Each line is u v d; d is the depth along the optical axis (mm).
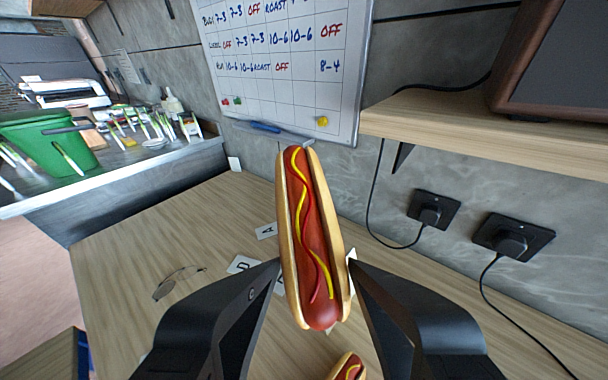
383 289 79
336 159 523
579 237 294
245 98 620
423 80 323
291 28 409
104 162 668
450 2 263
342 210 606
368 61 361
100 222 632
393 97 253
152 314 396
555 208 296
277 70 485
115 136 727
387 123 186
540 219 313
